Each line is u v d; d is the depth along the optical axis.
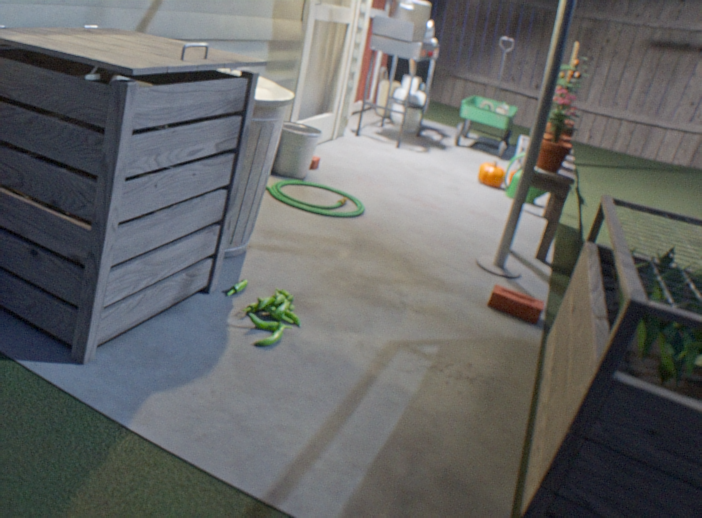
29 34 1.854
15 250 1.834
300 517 1.185
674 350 1.157
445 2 7.767
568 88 3.138
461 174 4.117
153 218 1.765
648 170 5.550
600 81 6.514
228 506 1.228
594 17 6.420
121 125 1.524
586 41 6.563
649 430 1.000
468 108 4.823
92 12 2.310
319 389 1.647
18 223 1.811
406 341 1.907
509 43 7.240
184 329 1.924
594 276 1.513
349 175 3.749
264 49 3.367
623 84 6.351
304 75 3.896
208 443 1.424
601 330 1.209
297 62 3.749
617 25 6.313
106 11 2.364
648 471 1.009
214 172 1.953
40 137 1.715
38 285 1.793
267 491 1.266
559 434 1.132
